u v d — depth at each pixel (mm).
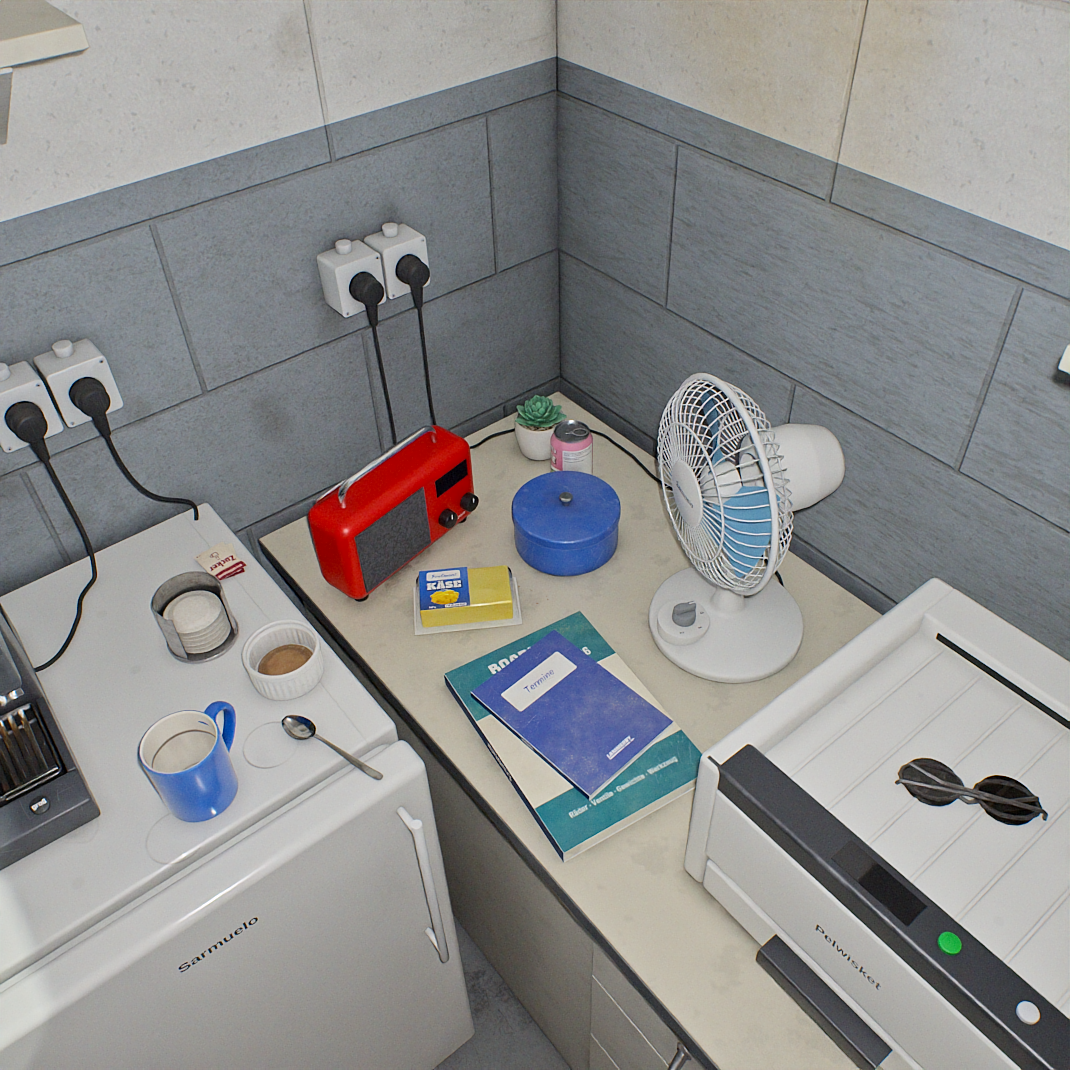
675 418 1238
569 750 1171
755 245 1261
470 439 1669
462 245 1476
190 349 1284
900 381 1176
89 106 1055
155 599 1168
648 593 1397
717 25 1153
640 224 1418
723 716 1239
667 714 1216
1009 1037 749
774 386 1350
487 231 1492
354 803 1044
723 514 1074
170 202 1165
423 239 1360
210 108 1136
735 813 932
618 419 1690
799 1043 956
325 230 1316
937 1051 837
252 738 1103
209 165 1170
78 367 1148
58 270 1125
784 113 1134
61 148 1059
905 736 980
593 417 1704
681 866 1093
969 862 881
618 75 1318
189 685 1161
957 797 924
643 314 1506
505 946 1603
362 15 1190
